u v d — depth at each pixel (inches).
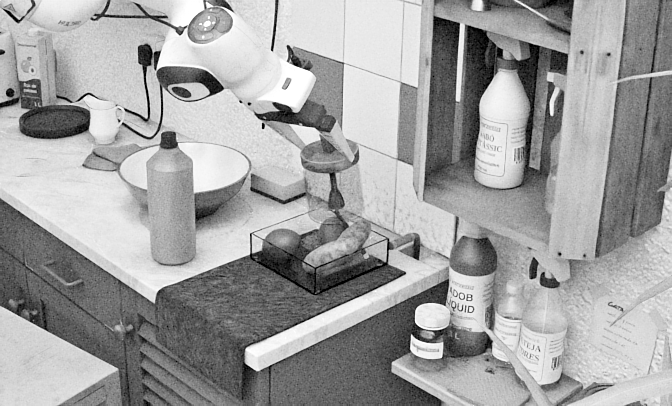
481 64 69.48
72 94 114.43
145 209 84.98
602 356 70.51
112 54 106.08
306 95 64.04
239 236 81.02
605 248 59.87
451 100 68.42
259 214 84.60
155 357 77.32
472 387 70.74
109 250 78.41
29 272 89.86
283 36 85.94
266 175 87.63
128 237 80.42
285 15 85.10
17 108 110.61
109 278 79.01
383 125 79.60
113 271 77.05
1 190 88.40
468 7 60.96
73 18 60.33
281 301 71.93
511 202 65.10
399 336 76.50
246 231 81.82
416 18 74.26
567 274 67.82
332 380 72.66
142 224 82.50
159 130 100.88
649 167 60.69
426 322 71.74
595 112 56.05
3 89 110.04
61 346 73.93
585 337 71.15
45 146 96.76
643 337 67.40
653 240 65.08
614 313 68.69
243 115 92.69
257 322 69.38
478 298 73.13
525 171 69.57
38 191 87.68
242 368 67.19
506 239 74.20
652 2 55.30
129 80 104.96
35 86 108.90
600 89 55.51
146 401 80.72
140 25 100.93
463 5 61.68
